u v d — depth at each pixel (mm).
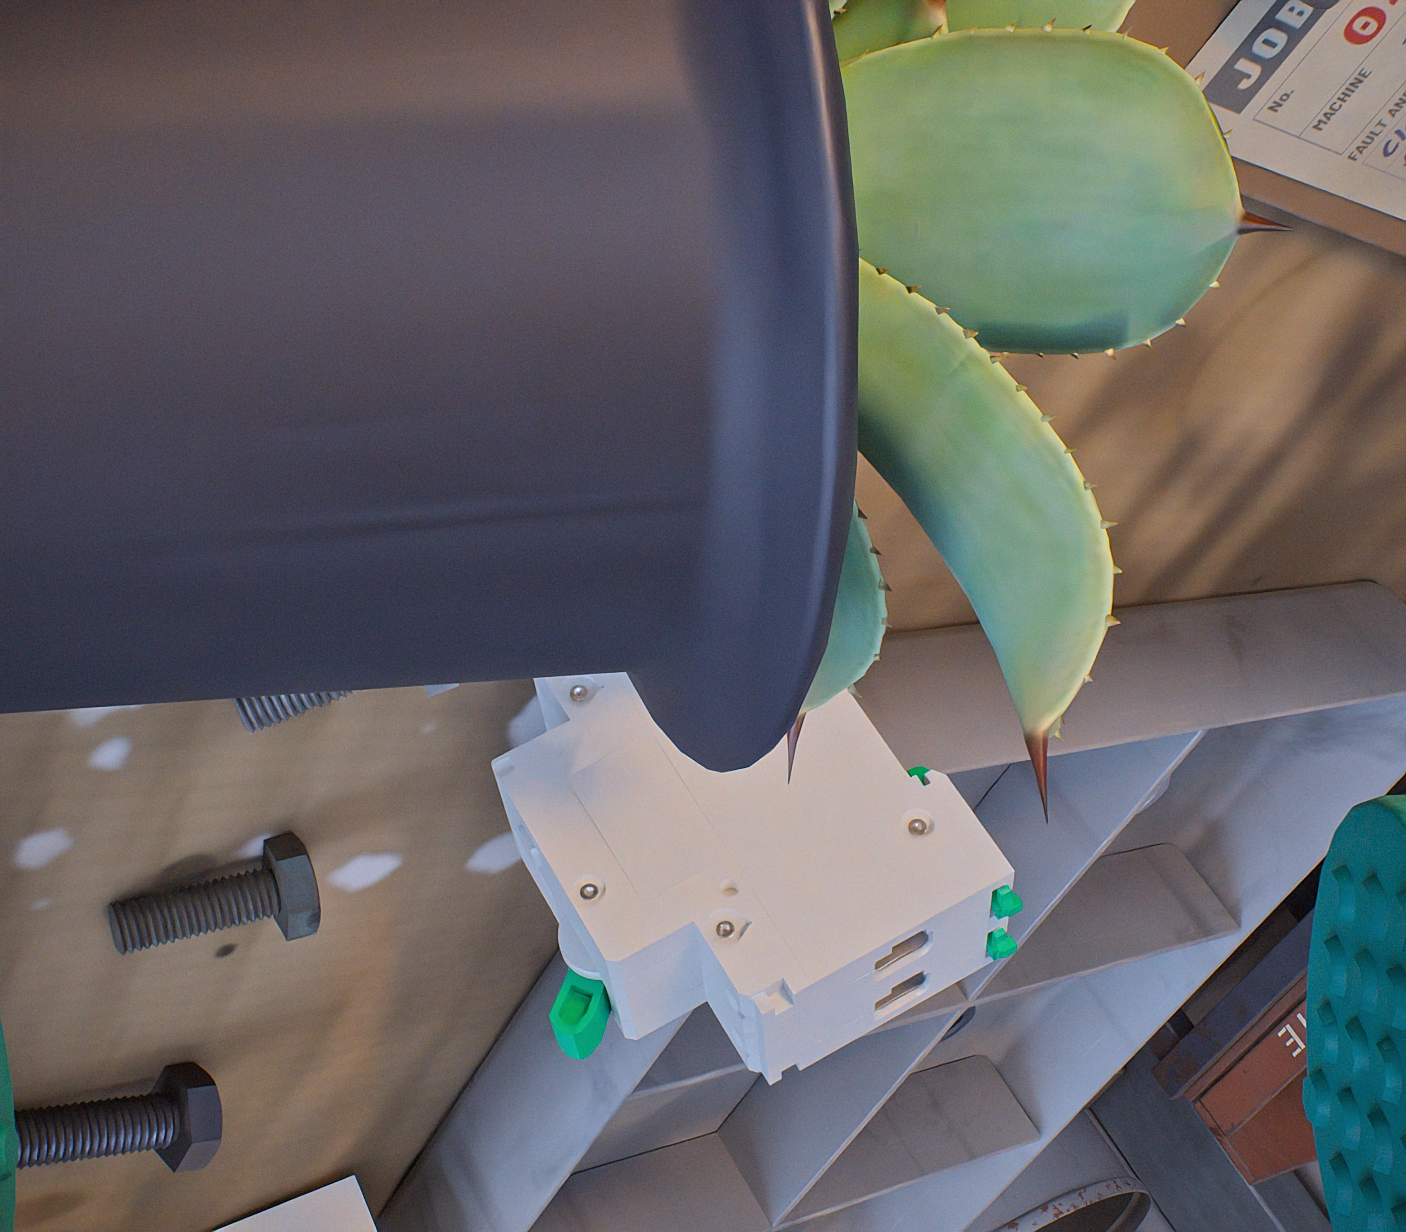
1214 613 546
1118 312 220
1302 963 2270
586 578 207
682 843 382
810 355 188
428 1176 561
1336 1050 113
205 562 195
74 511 189
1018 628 207
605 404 195
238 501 192
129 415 186
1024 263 220
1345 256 460
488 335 190
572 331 192
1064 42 215
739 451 199
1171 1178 3005
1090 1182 2153
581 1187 623
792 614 203
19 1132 437
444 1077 541
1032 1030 722
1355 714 623
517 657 219
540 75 189
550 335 191
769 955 370
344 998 483
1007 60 217
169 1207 518
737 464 200
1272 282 453
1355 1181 111
